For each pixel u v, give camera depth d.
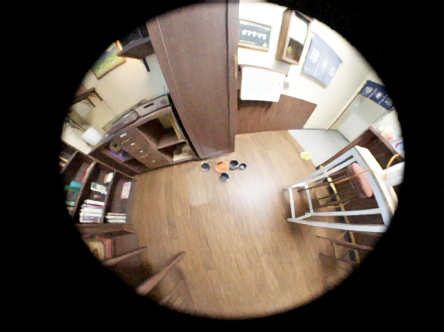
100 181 0.376
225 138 0.887
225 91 0.457
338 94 0.700
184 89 0.366
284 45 0.246
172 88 0.326
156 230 0.575
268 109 1.079
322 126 1.700
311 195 0.828
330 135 1.750
